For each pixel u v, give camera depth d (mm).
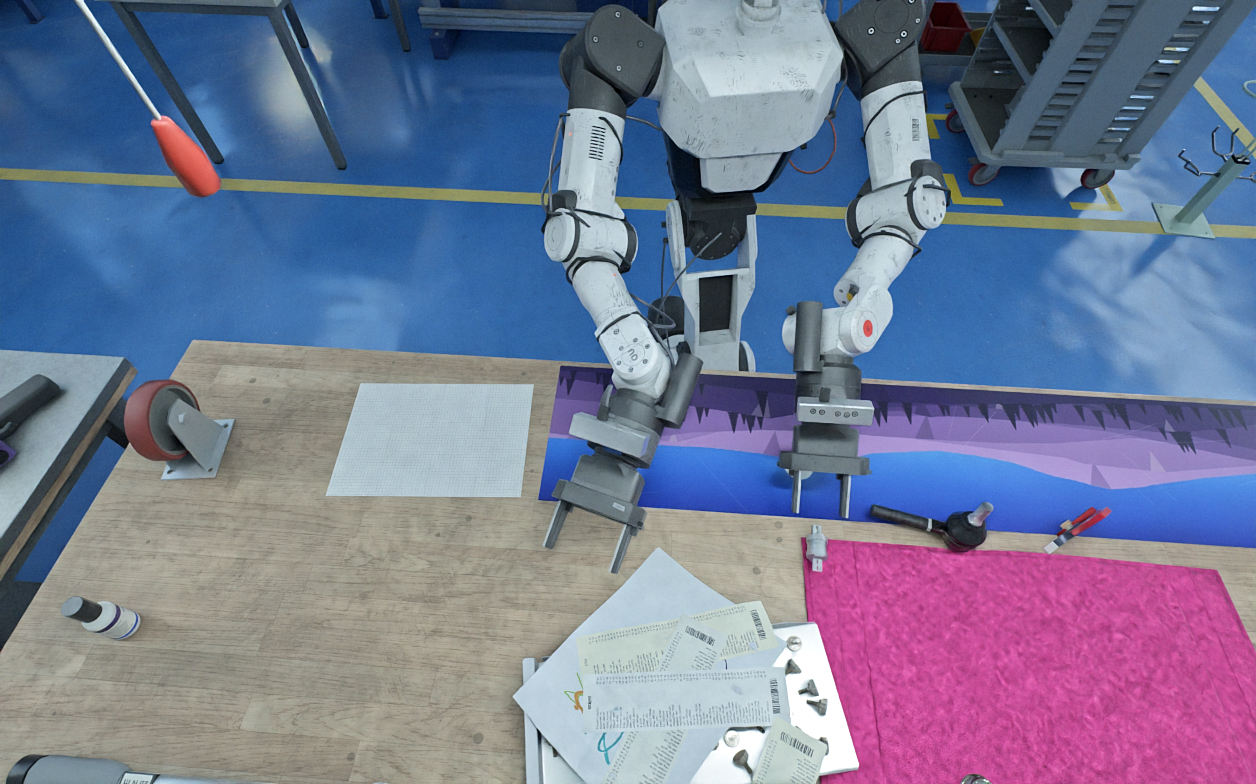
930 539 879
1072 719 744
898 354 2215
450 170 2832
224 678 774
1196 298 2372
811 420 767
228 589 838
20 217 2643
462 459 952
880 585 837
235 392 1025
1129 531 885
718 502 911
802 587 839
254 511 903
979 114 2748
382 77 3295
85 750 729
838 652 788
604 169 910
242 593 835
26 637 802
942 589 834
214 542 876
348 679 773
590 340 2252
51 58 3409
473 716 750
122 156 2893
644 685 744
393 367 1055
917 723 742
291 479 933
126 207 2681
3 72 3324
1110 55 2228
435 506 908
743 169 1029
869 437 974
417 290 2396
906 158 922
